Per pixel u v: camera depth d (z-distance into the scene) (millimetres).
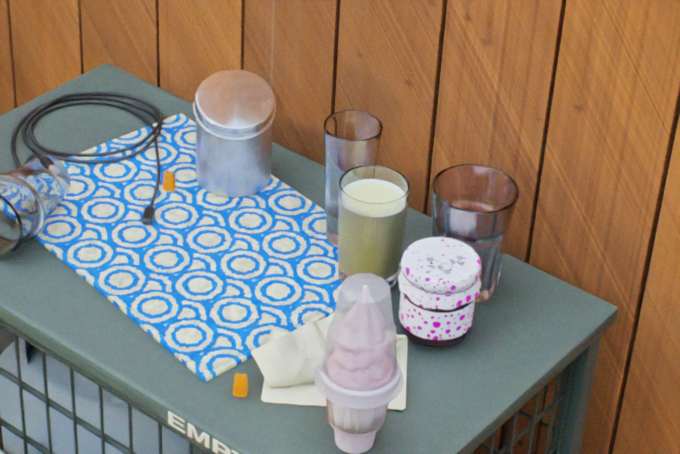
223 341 1572
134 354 1556
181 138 1869
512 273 1693
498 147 1770
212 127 1714
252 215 1749
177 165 1822
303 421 1490
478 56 1732
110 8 2088
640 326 1752
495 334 1608
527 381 1552
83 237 1701
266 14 1909
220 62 1998
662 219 1670
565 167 1721
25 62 2257
